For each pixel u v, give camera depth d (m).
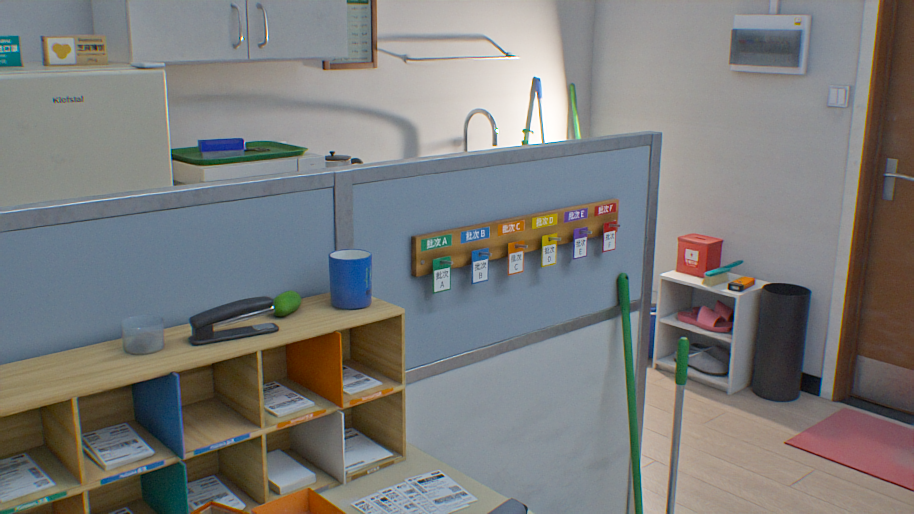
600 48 4.542
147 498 1.545
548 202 2.130
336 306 1.647
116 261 1.465
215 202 1.561
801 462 3.337
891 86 3.579
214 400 1.603
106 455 1.375
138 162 2.491
